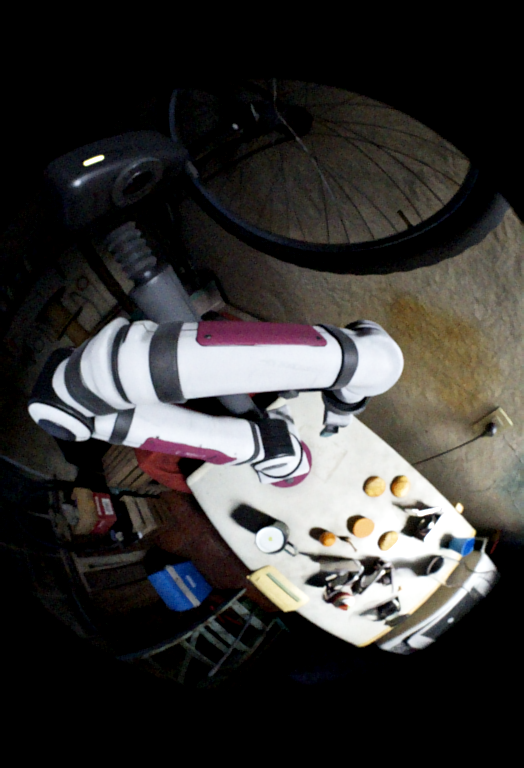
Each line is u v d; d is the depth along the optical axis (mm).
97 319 1091
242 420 247
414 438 489
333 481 476
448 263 129
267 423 286
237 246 565
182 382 87
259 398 902
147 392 83
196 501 1339
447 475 375
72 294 782
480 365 164
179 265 1045
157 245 1087
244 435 227
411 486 377
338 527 392
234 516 486
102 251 780
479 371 171
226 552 1039
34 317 562
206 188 235
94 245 690
